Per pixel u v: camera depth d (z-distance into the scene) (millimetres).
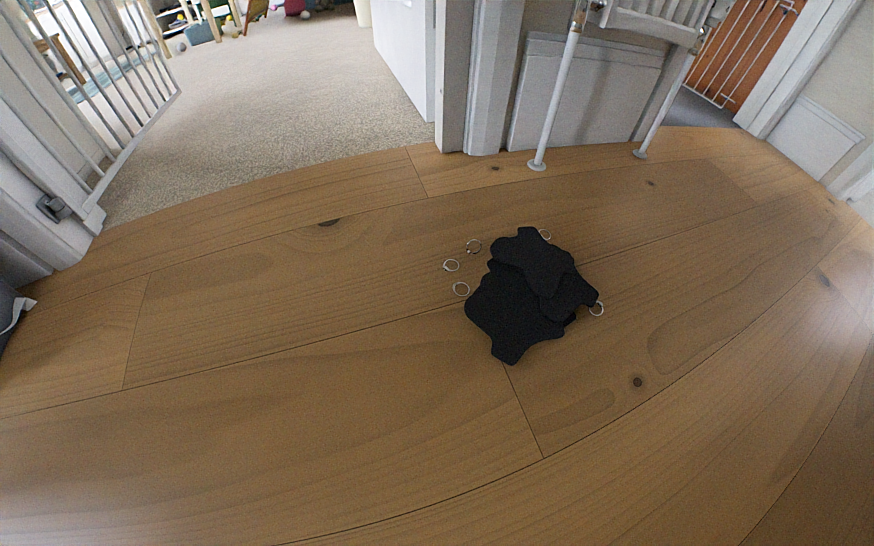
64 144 430
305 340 302
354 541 195
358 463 234
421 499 220
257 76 843
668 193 495
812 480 197
